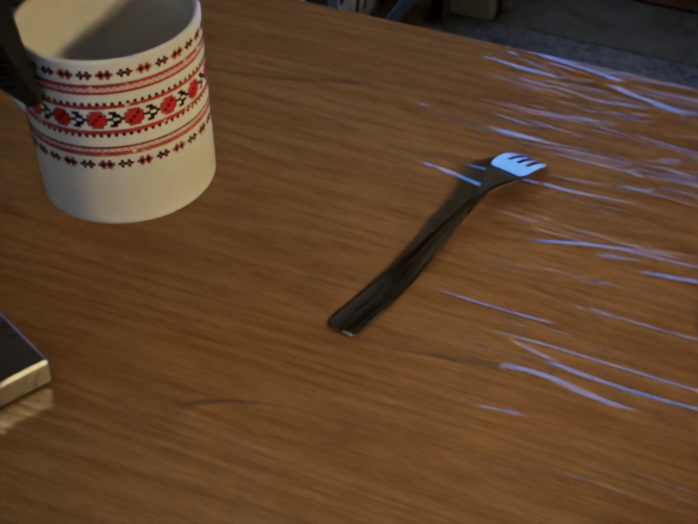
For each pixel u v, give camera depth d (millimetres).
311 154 941
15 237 877
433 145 948
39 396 775
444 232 866
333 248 869
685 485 727
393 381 783
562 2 3041
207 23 1065
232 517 712
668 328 814
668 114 974
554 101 987
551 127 963
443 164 932
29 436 753
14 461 740
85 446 748
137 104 616
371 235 878
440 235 865
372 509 715
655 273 850
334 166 931
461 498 721
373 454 743
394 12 2708
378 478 731
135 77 608
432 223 886
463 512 714
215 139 954
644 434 753
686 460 739
